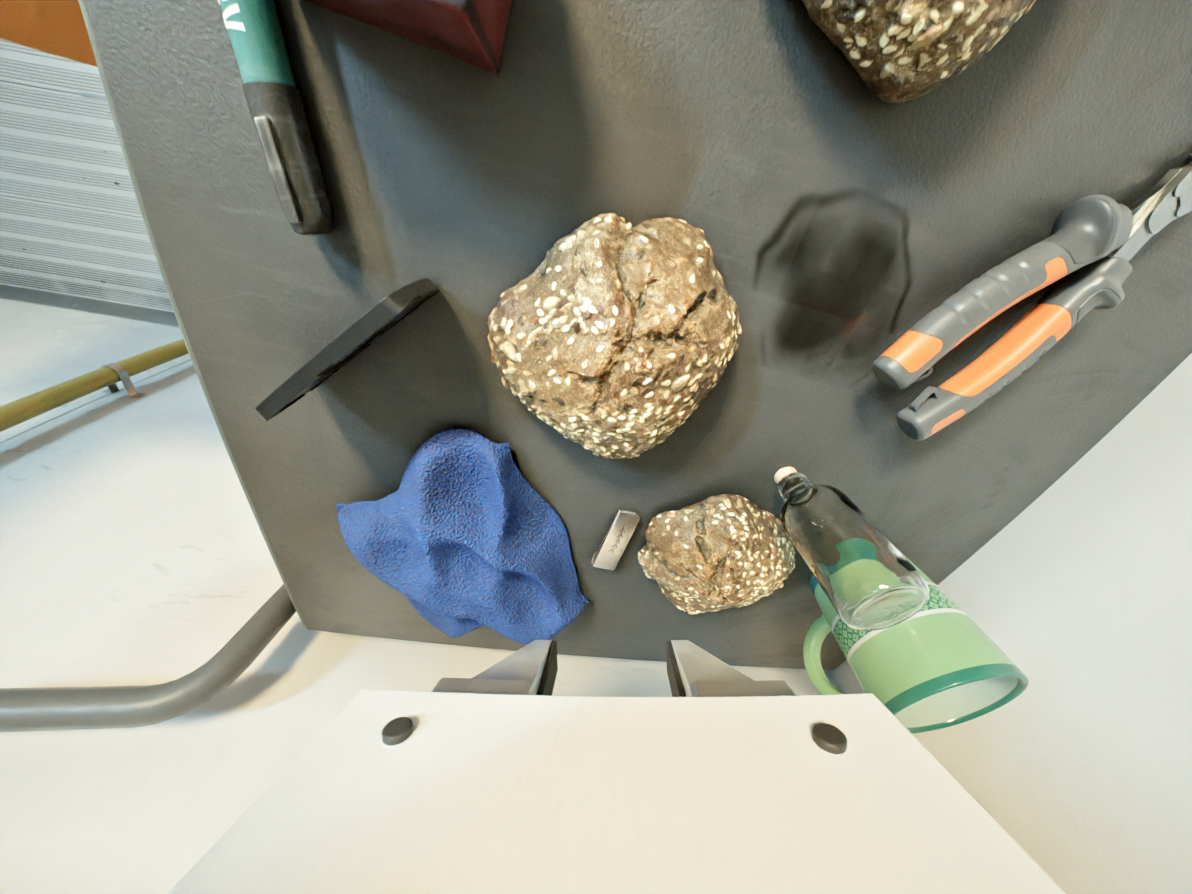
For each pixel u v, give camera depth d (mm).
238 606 354
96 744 242
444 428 206
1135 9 112
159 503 423
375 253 154
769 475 237
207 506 438
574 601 277
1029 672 268
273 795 57
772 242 158
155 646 305
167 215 139
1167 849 185
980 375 176
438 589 227
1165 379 221
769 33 118
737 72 125
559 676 377
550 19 115
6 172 658
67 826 206
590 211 149
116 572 345
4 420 410
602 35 118
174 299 159
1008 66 123
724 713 75
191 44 110
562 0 112
